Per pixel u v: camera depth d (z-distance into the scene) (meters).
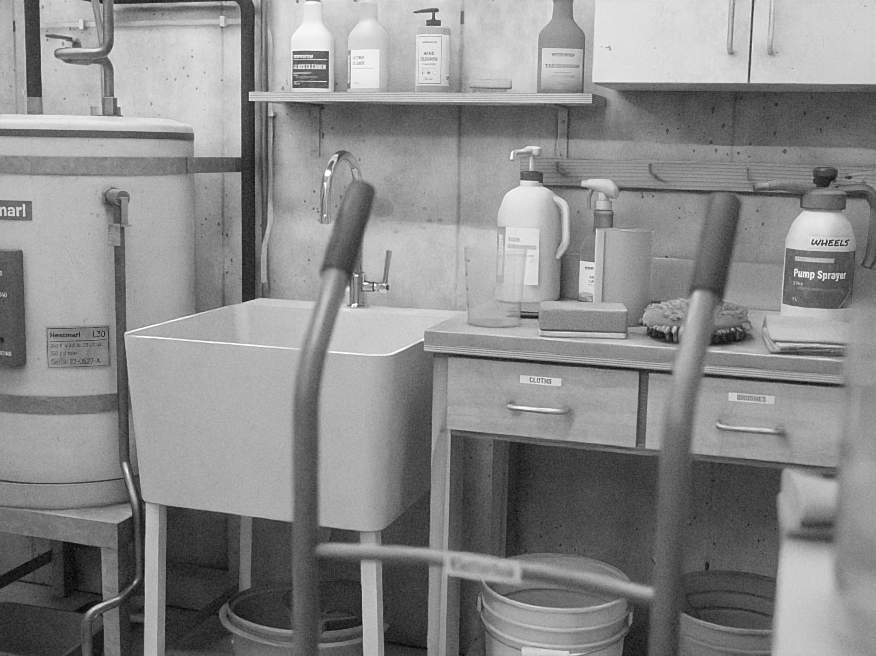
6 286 2.302
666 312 1.969
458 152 2.593
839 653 0.705
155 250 2.430
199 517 2.949
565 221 2.404
